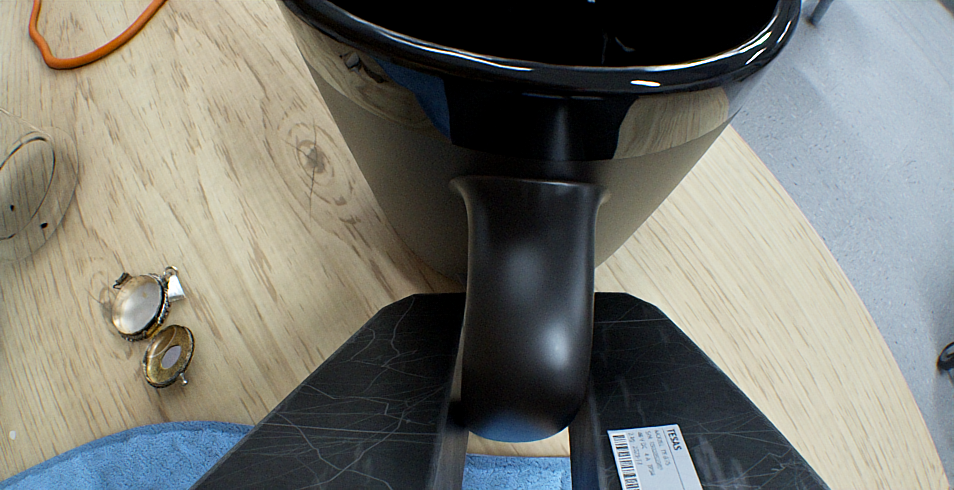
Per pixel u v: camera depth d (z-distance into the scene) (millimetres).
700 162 172
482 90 54
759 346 152
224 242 176
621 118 56
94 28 221
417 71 54
